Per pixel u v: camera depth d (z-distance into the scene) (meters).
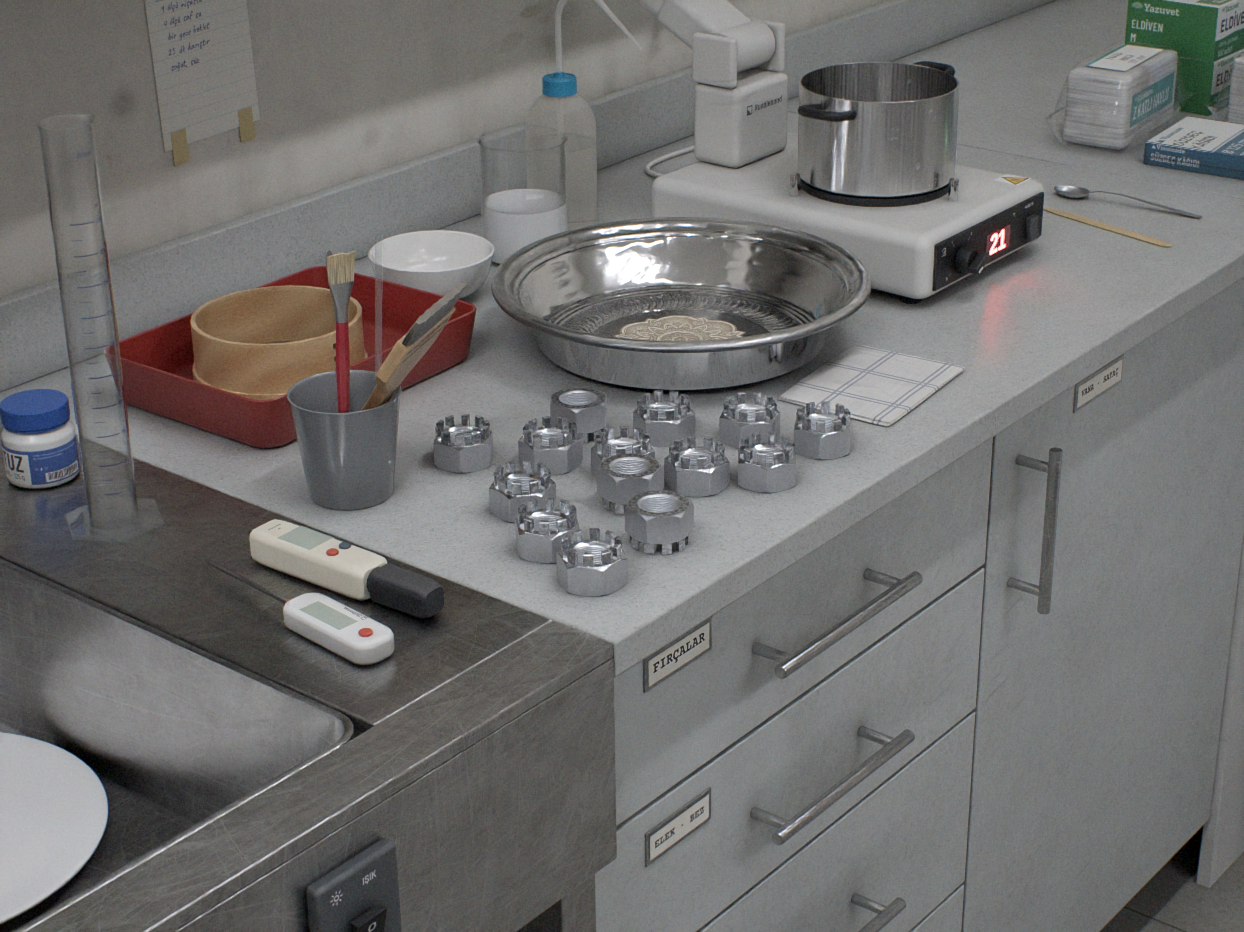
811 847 1.874
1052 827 2.294
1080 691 2.258
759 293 2.108
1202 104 2.693
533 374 1.950
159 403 1.859
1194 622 2.471
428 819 1.385
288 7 2.104
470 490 1.728
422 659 1.482
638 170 2.517
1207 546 2.442
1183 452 2.313
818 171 2.151
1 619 1.650
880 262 2.088
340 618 1.499
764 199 2.167
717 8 2.262
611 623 1.525
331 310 1.963
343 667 1.474
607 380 1.906
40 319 1.942
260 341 1.983
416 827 1.378
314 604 1.518
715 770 1.712
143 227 2.032
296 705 1.442
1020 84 2.845
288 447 1.810
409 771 1.358
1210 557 2.458
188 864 1.266
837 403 1.795
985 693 2.074
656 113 2.577
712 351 1.835
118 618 1.547
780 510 1.687
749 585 1.623
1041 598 2.028
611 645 1.499
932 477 1.875
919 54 2.999
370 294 2.049
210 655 1.493
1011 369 1.945
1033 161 2.528
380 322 2.048
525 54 2.394
